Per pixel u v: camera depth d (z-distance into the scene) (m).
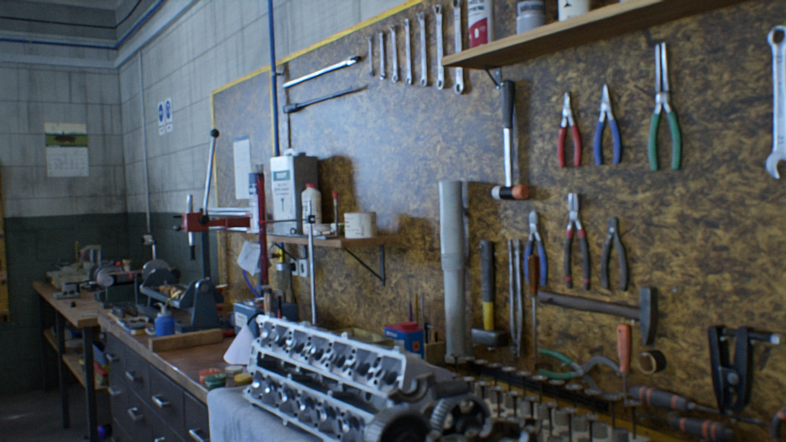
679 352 1.365
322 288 2.677
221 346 2.520
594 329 1.544
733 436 1.262
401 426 1.105
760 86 1.201
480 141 1.838
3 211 5.183
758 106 1.206
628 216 1.450
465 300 1.930
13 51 5.205
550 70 1.613
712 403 1.311
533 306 1.680
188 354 2.408
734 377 1.233
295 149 2.814
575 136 1.543
